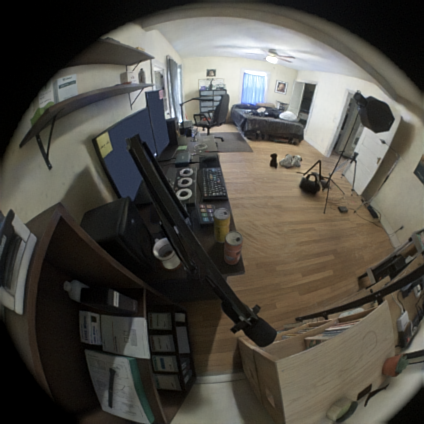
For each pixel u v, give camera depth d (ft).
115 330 1.205
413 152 2.434
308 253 4.878
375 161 5.251
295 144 10.537
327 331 1.628
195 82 8.884
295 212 5.915
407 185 3.697
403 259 2.771
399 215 4.741
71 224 0.558
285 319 3.687
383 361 0.580
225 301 1.166
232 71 8.220
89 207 1.699
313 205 6.271
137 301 1.466
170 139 3.756
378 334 0.788
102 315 1.263
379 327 0.828
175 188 2.543
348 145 10.466
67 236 0.603
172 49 3.196
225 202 2.554
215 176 2.836
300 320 3.400
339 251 4.976
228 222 1.776
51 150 0.610
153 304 2.536
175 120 3.311
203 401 1.456
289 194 6.541
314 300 3.975
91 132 1.322
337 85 4.992
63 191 1.054
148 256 1.632
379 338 0.759
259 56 5.712
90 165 1.567
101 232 1.074
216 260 1.968
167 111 5.500
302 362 0.776
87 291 0.932
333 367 0.708
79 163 1.277
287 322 3.637
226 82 9.370
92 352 0.853
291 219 5.683
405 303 1.035
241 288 4.169
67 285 0.870
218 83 9.320
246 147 9.162
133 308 1.318
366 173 6.295
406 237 4.353
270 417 0.823
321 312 2.562
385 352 0.638
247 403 1.311
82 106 0.746
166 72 4.029
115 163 1.309
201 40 2.666
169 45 2.501
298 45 2.123
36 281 0.236
